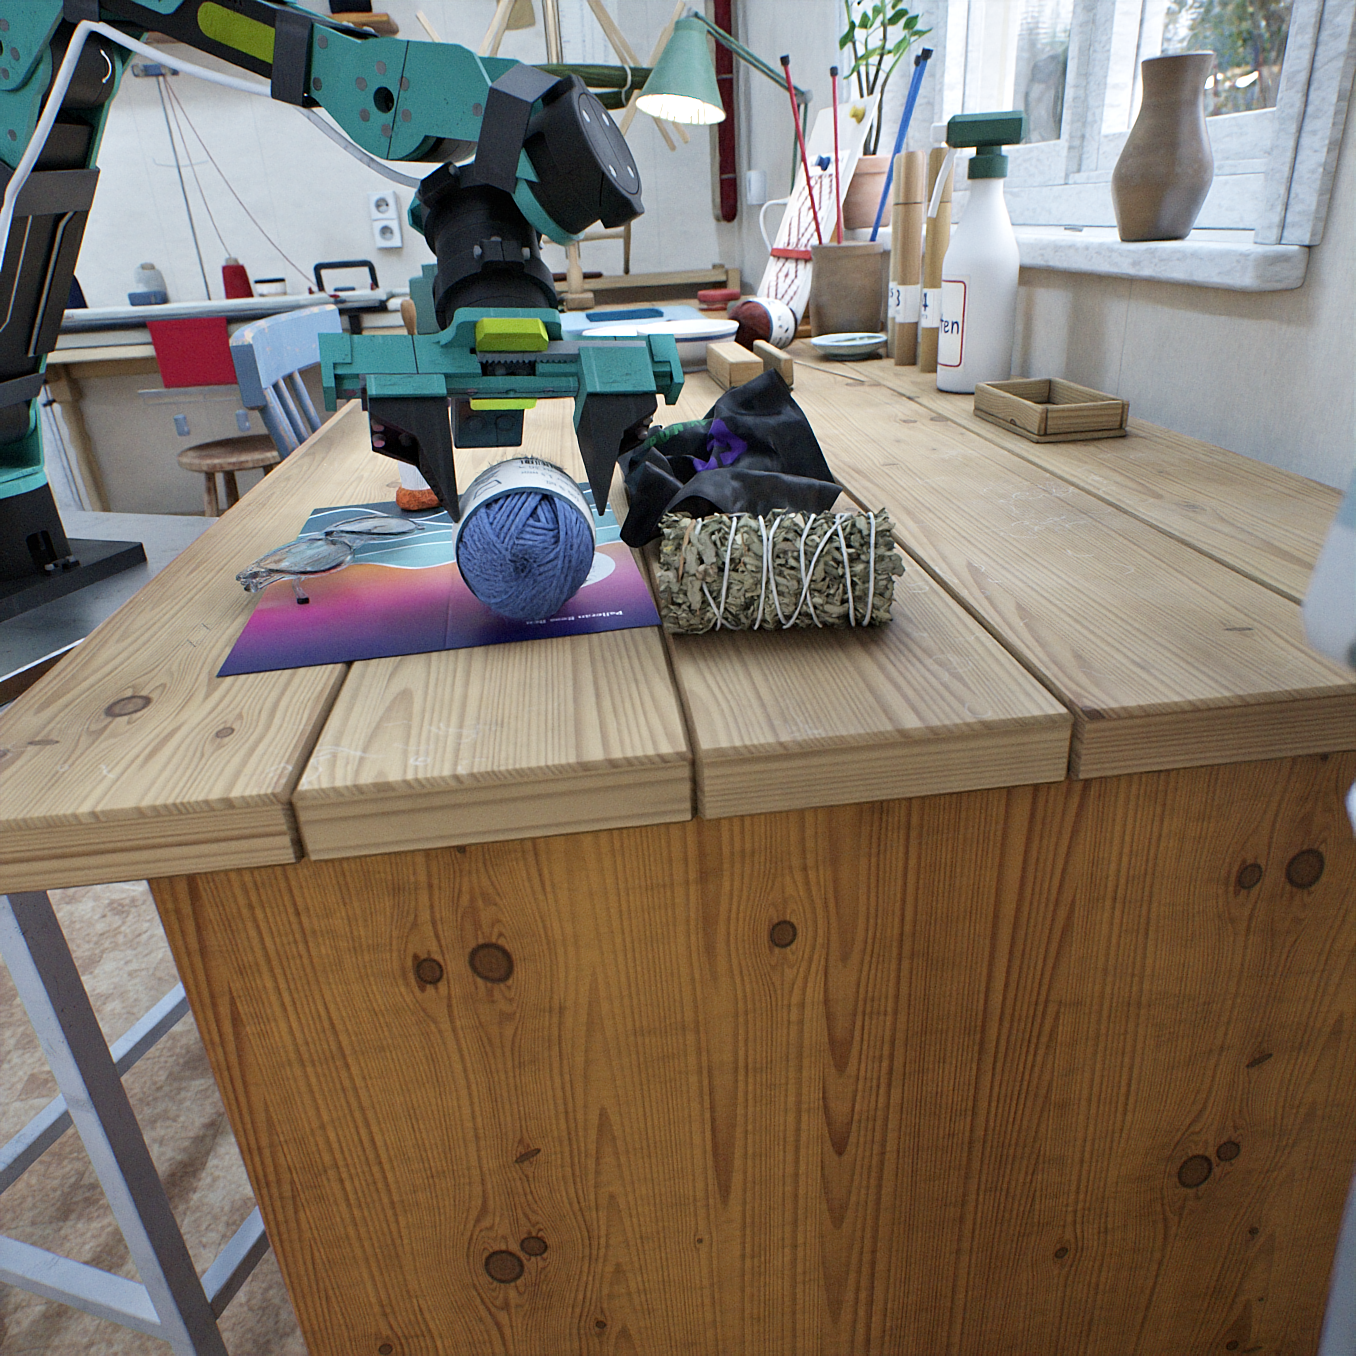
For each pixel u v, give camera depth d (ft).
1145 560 1.757
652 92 5.039
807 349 4.471
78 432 9.356
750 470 1.944
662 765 1.226
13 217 2.004
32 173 1.956
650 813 1.253
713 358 3.756
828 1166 1.700
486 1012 1.482
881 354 4.205
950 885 1.477
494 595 1.574
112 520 3.096
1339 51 2.029
